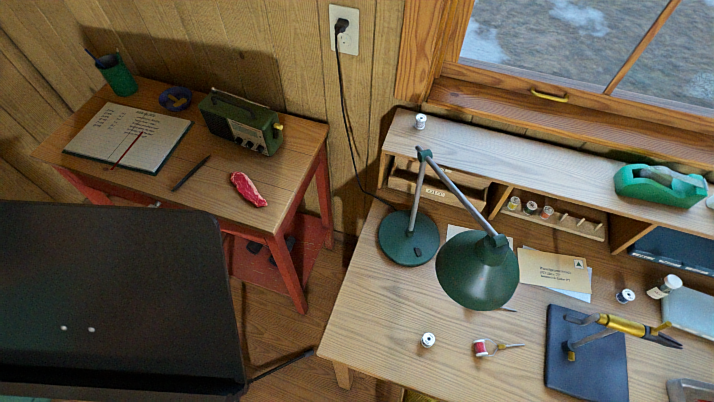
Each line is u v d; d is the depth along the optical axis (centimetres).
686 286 86.6
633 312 83.1
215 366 59.5
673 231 91.0
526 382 74.9
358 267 88.2
